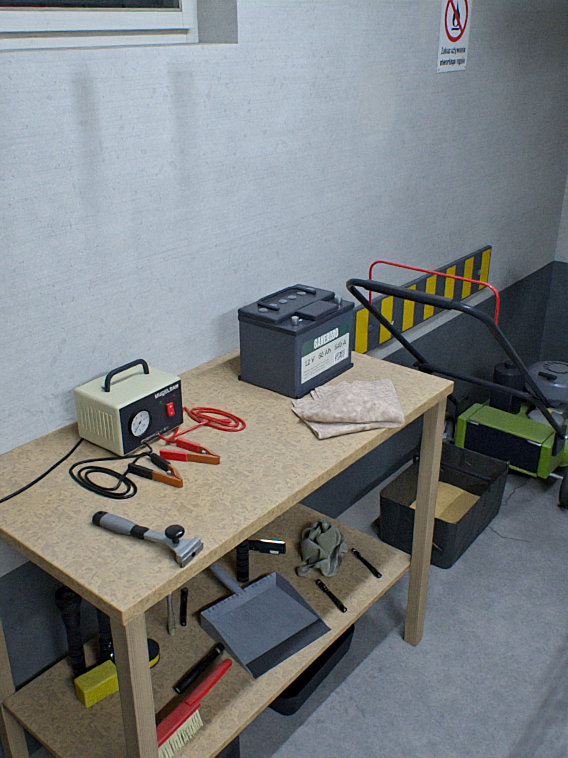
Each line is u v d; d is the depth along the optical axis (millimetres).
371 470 2908
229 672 1775
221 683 1746
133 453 1583
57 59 1443
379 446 2905
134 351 1798
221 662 1707
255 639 1864
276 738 1941
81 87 1499
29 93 1418
